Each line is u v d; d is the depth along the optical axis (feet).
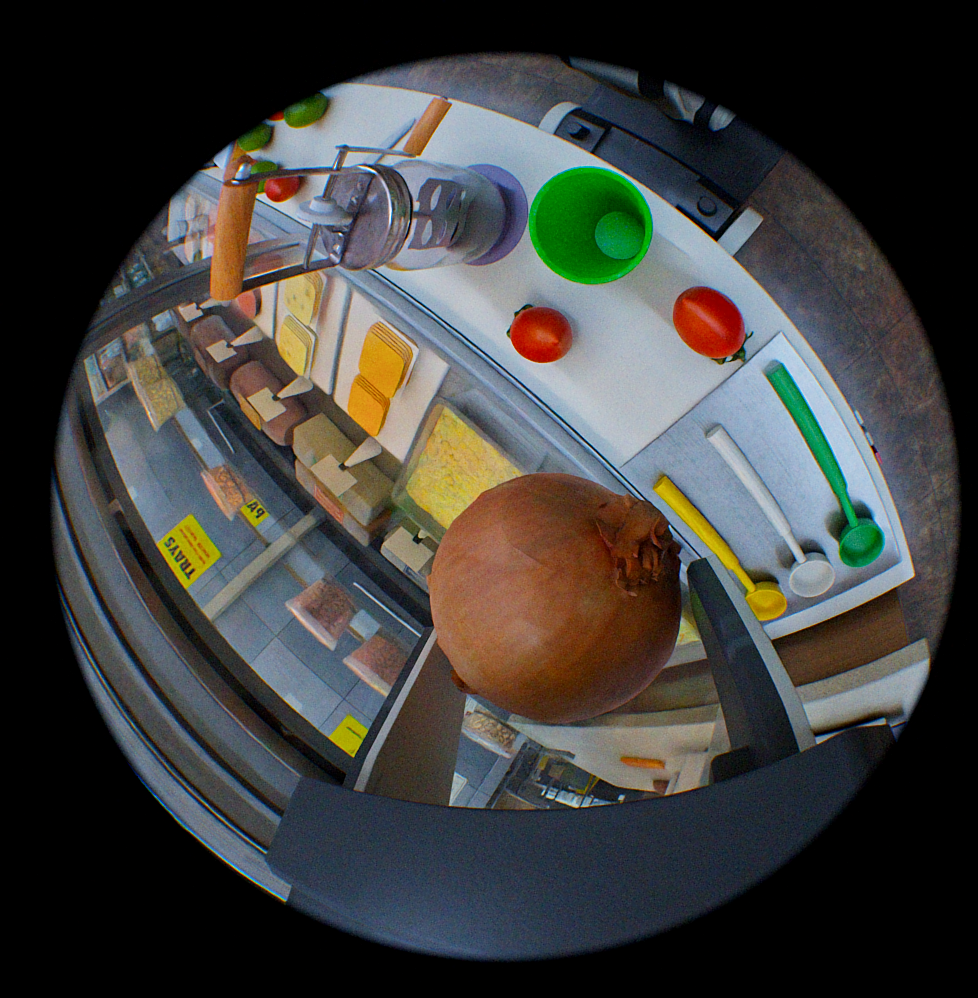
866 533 0.830
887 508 0.751
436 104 0.390
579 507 0.265
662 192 1.743
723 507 1.149
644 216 0.514
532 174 0.768
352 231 0.615
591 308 0.991
